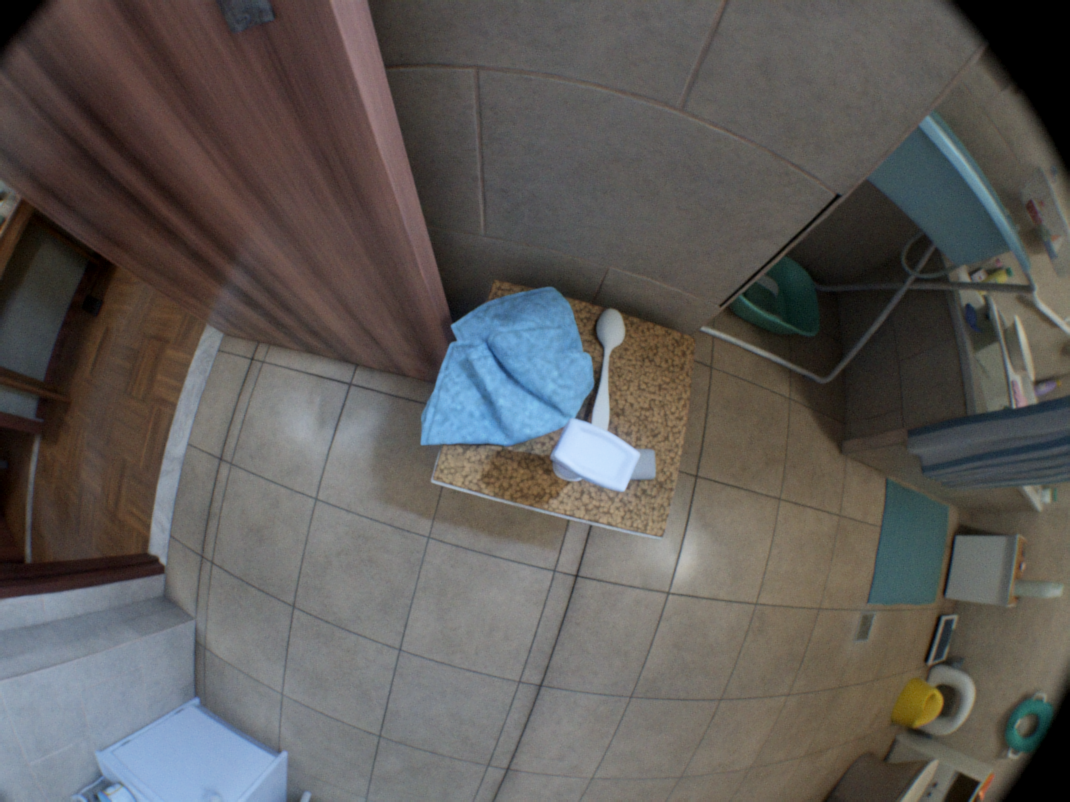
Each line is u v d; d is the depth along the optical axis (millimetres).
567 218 384
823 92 114
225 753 620
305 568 877
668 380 490
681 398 486
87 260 1020
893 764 455
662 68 167
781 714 767
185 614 827
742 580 860
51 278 812
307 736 783
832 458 912
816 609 831
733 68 140
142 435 940
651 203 318
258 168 244
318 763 764
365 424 939
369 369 964
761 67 127
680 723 788
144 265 496
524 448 476
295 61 133
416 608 862
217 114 168
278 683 814
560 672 830
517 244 462
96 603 545
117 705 431
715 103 178
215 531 890
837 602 829
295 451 929
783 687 788
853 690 753
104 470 918
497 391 443
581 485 468
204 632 833
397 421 940
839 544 864
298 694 810
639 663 829
